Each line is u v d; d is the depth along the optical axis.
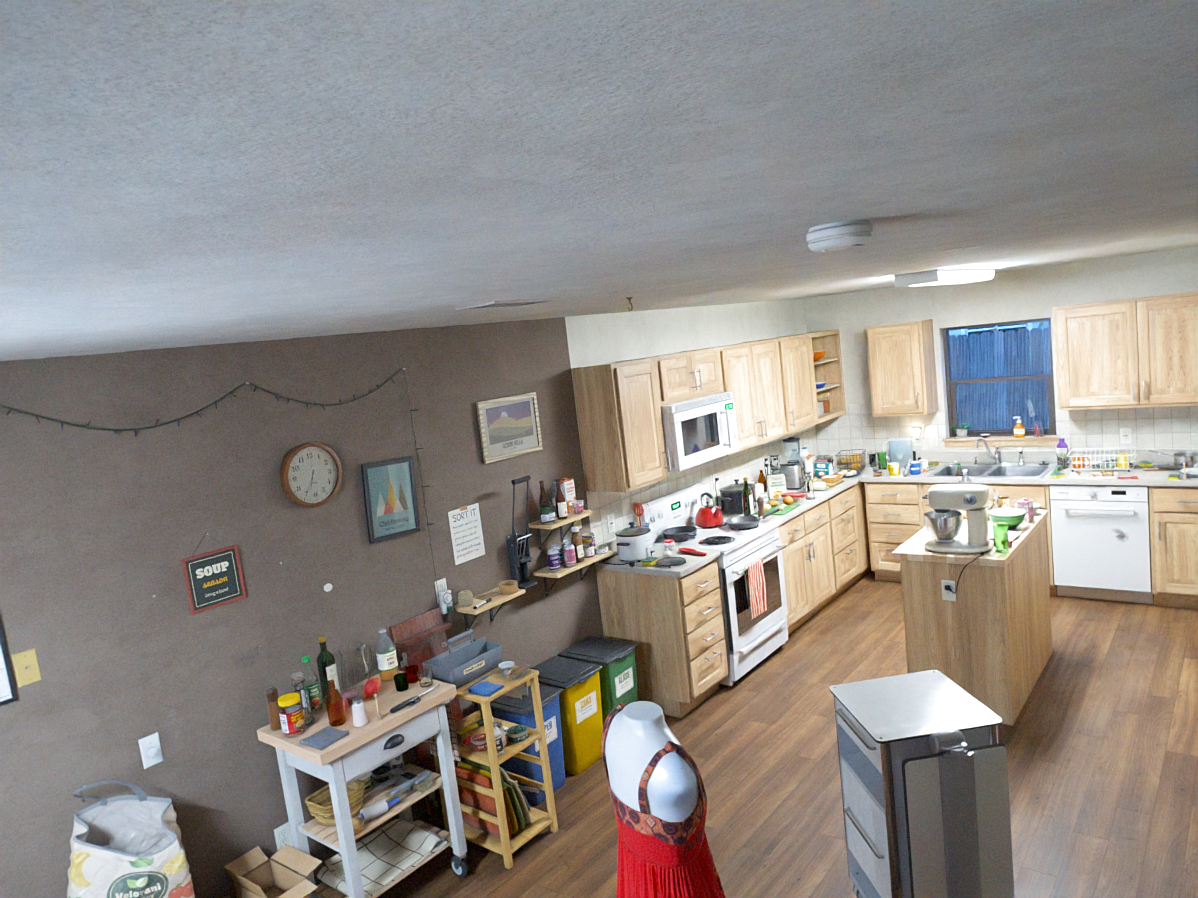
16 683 2.744
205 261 1.137
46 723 2.810
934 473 6.566
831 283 4.678
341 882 3.362
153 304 1.592
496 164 0.768
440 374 4.182
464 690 3.674
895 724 2.773
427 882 3.628
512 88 0.552
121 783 2.872
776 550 5.462
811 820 3.746
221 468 3.299
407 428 4.017
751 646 5.257
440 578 4.163
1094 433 6.231
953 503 4.444
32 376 2.793
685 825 1.947
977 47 0.582
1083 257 5.298
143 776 3.051
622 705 2.166
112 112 0.504
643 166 0.856
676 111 0.658
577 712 4.368
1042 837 3.432
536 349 4.734
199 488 3.229
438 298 2.315
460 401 4.283
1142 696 4.490
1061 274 6.188
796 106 0.687
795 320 7.342
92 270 1.095
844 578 6.567
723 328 6.366
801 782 4.064
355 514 3.781
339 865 3.465
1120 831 3.408
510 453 4.521
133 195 0.717
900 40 0.547
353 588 3.767
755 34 0.504
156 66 0.441
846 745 3.131
